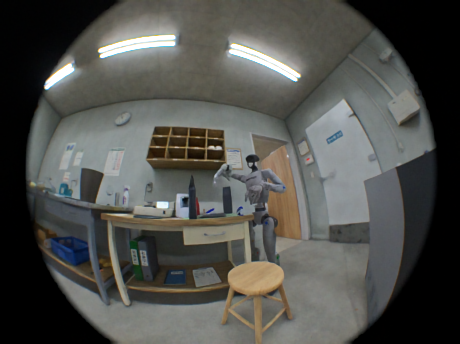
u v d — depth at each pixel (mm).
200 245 1096
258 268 481
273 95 1730
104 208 496
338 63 780
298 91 1569
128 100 1299
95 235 637
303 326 178
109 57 449
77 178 686
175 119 1493
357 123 839
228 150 1590
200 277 697
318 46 665
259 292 290
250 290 304
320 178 1499
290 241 1747
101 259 438
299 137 2010
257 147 3673
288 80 1380
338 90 1011
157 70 1019
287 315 289
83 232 548
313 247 1217
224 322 315
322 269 662
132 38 409
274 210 2488
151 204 829
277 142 2149
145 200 1052
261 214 870
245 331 245
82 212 325
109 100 1086
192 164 1214
